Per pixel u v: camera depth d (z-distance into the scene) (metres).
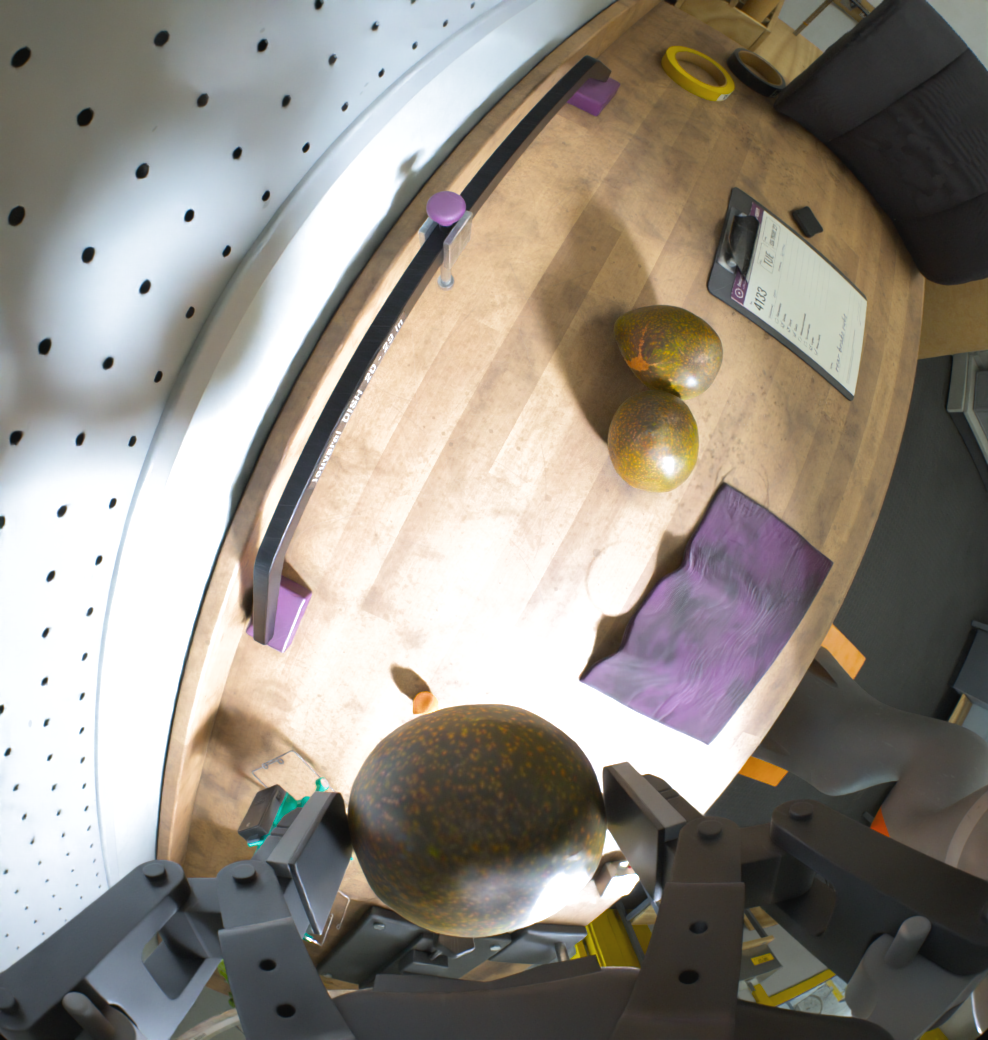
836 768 0.394
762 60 0.280
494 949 0.394
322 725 0.352
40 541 0.081
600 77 0.248
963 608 1.683
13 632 0.073
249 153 0.085
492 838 0.069
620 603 0.366
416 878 0.066
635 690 0.376
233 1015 0.183
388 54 0.095
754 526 0.371
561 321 0.330
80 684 0.117
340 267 0.223
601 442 0.346
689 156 0.319
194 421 0.168
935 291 0.875
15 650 0.075
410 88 0.121
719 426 0.356
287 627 0.316
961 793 0.198
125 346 0.089
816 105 0.242
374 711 0.355
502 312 0.325
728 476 0.363
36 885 0.063
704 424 0.355
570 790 0.081
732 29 0.332
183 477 0.180
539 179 0.311
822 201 0.340
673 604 0.369
